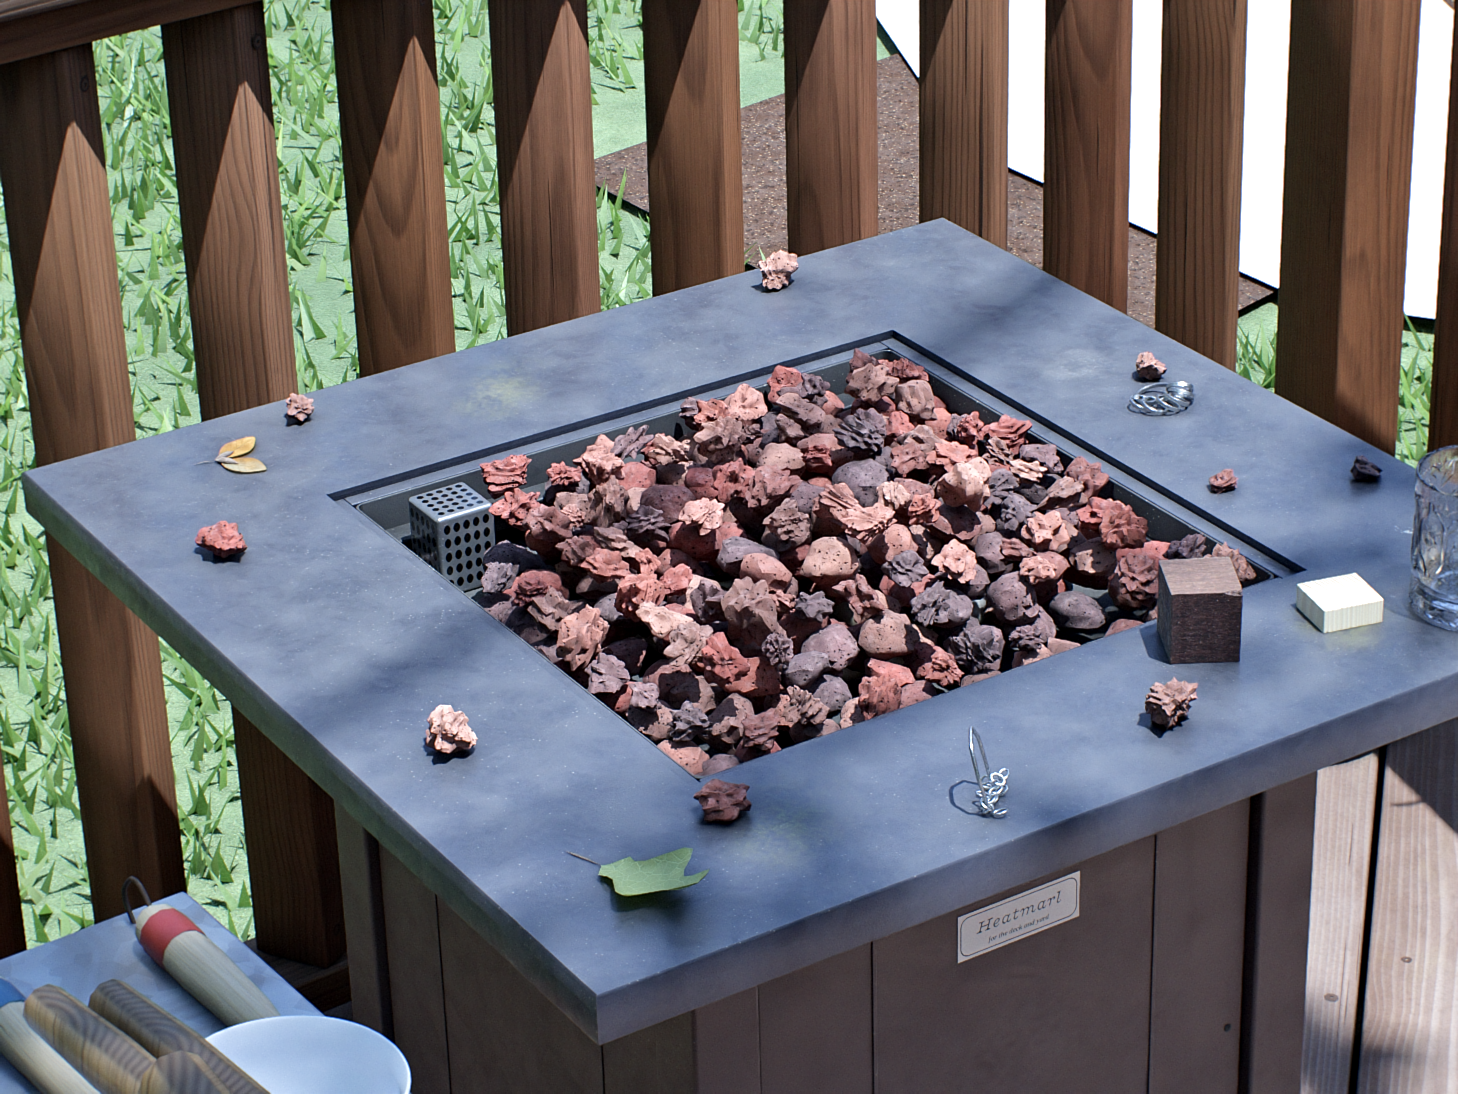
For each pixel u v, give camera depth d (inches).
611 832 87.13
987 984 96.99
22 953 67.95
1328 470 102.98
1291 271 142.93
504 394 108.89
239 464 105.09
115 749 116.40
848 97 123.77
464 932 103.06
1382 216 140.73
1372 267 141.44
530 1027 100.89
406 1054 109.34
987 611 98.63
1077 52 130.51
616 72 278.50
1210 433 105.27
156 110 274.40
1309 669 93.08
